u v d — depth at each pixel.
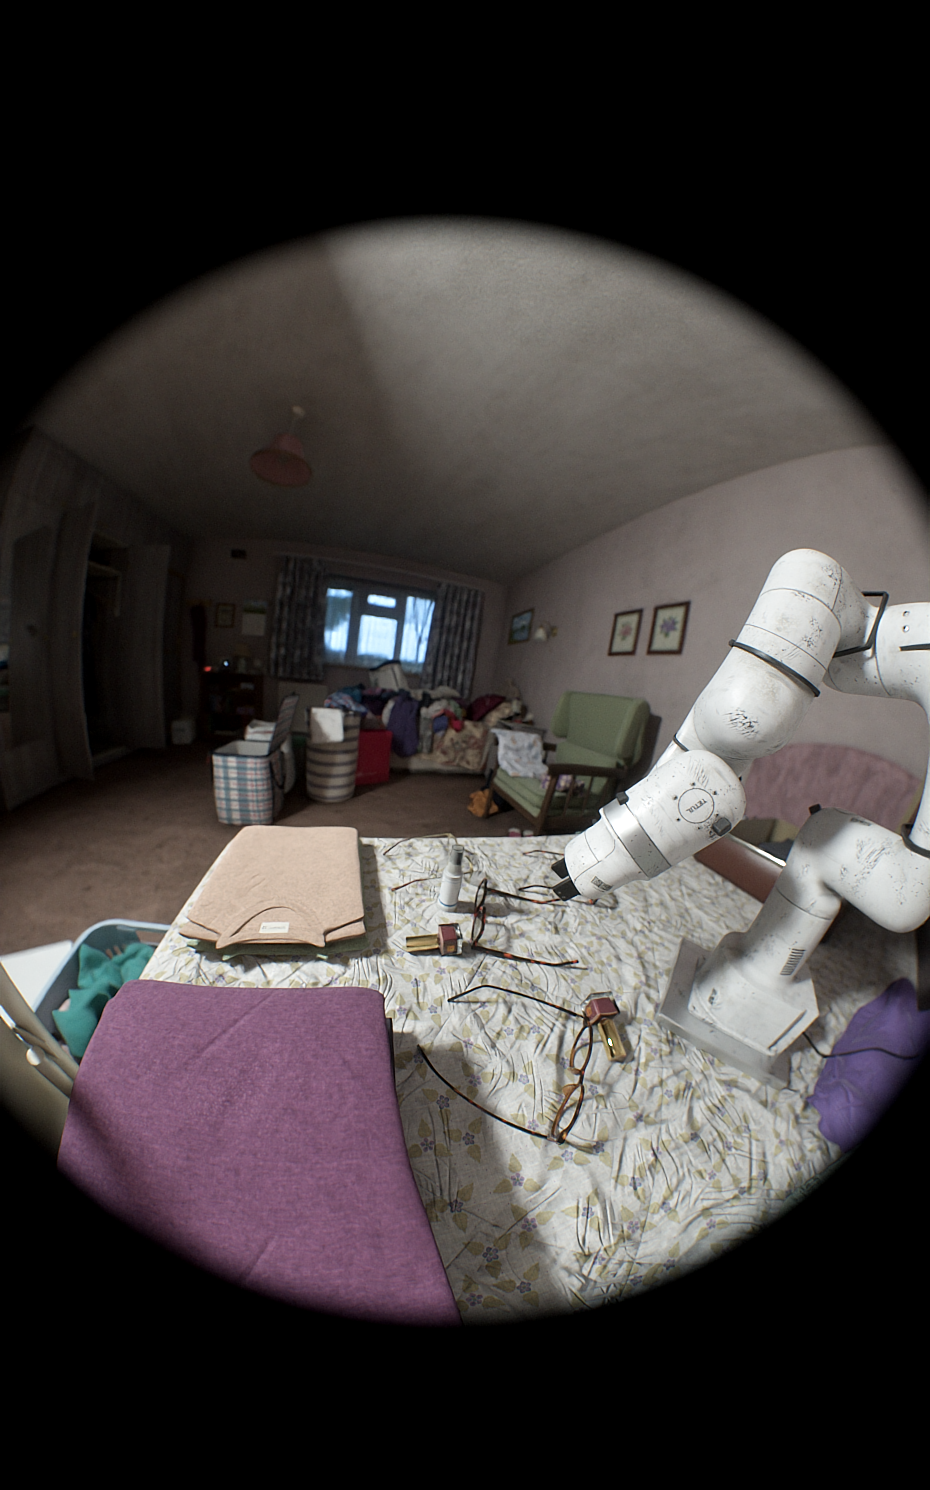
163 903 0.846
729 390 0.427
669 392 0.587
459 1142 0.150
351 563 2.944
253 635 2.988
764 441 0.562
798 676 0.132
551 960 0.353
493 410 0.982
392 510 2.100
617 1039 0.225
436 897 0.453
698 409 0.602
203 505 1.793
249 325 0.377
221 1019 0.153
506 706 3.093
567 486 1.483
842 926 0.365
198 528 2.192
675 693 1.465
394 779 2.678
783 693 0.142
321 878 0.405
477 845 0.638
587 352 0.538
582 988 0.310
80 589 1.004
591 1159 0.129
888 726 0.486
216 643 2.886
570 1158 0.133
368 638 3.405
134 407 0.558
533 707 2.957
